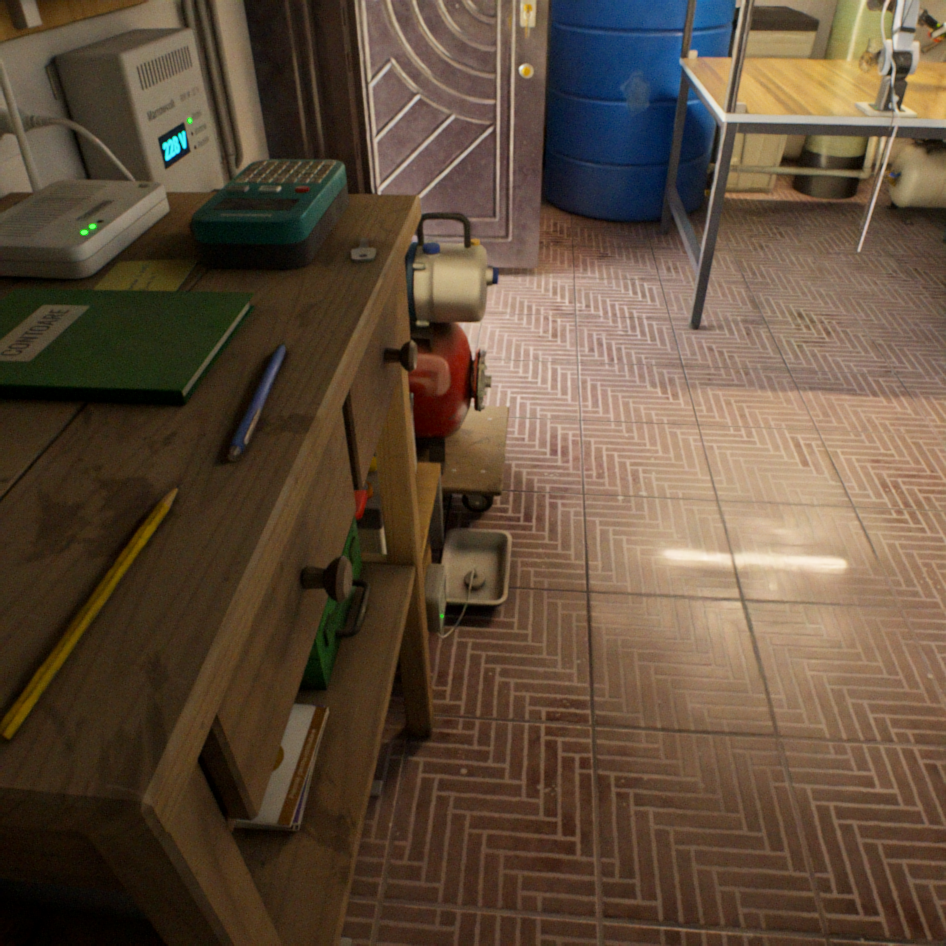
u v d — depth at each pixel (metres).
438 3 2.463
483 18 2.477
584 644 1.560
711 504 1.907
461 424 1.795
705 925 1.128
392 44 2.549
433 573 1.451
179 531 0.398
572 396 2.319
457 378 1.684
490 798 1.297
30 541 0.393
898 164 3.438
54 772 0.288
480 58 2.552
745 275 3.027
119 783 0.284
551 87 3.464
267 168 0.767
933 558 1.741
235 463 0.445
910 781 1.305
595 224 3.503
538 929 1.129
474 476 1.807
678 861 1.206
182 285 0.650
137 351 0.531
